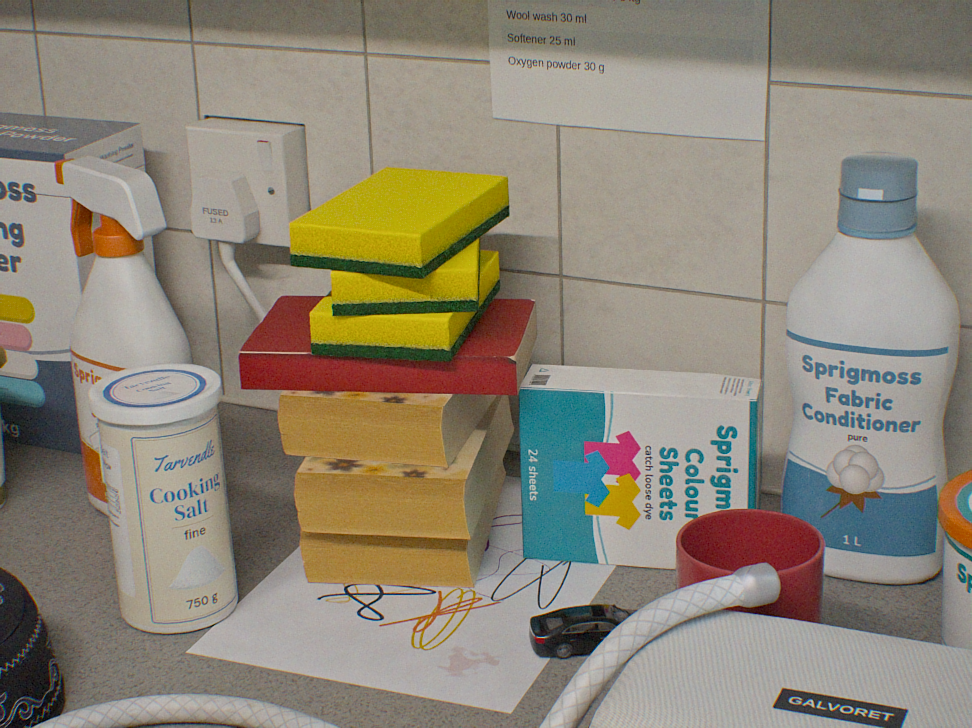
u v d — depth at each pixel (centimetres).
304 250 113.0
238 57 136.3
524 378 117.5
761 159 120.7
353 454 116.0
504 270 132.4
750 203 122.1
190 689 106.5
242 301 144.0
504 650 109.5
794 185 120.3
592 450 116.5
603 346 130.8
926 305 108.7
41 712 102.4
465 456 116.2
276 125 136.6
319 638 111.5
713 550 104.6
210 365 147.6
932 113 114.5
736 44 118.6
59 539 125.5
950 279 117.7
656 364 129.4
